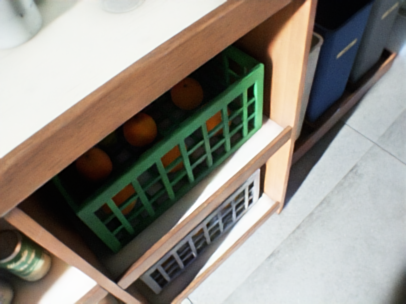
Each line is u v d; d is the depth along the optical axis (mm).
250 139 831
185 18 430
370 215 1168
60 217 655
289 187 1257
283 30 627
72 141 350
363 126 1359
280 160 950
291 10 581
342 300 1037
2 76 413
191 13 435
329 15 1215
